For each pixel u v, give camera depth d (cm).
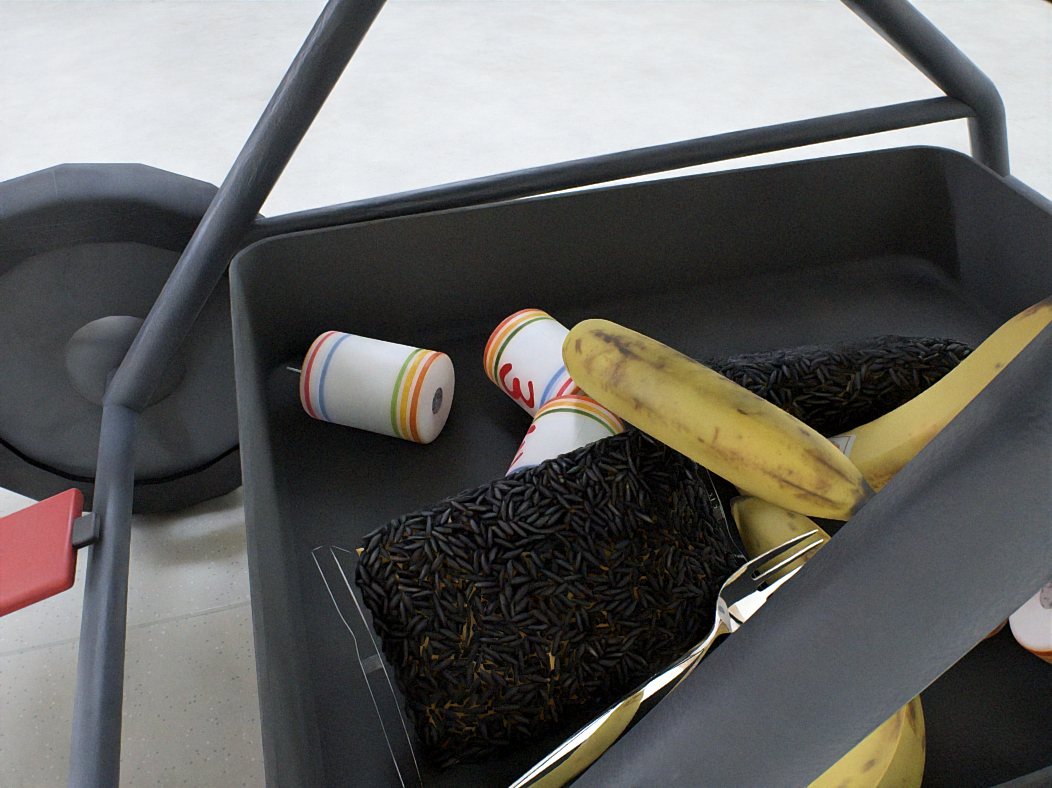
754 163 117.3
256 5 172.9
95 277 58.2
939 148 61.2
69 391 62.7
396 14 166.7
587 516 37.6
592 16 164.3
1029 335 37.1
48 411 63.0
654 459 39.9
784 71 142.6
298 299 55.4
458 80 140.6
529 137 124.0
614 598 36.9
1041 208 54.8
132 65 148.9
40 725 56.9
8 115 133.9
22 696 58.5
